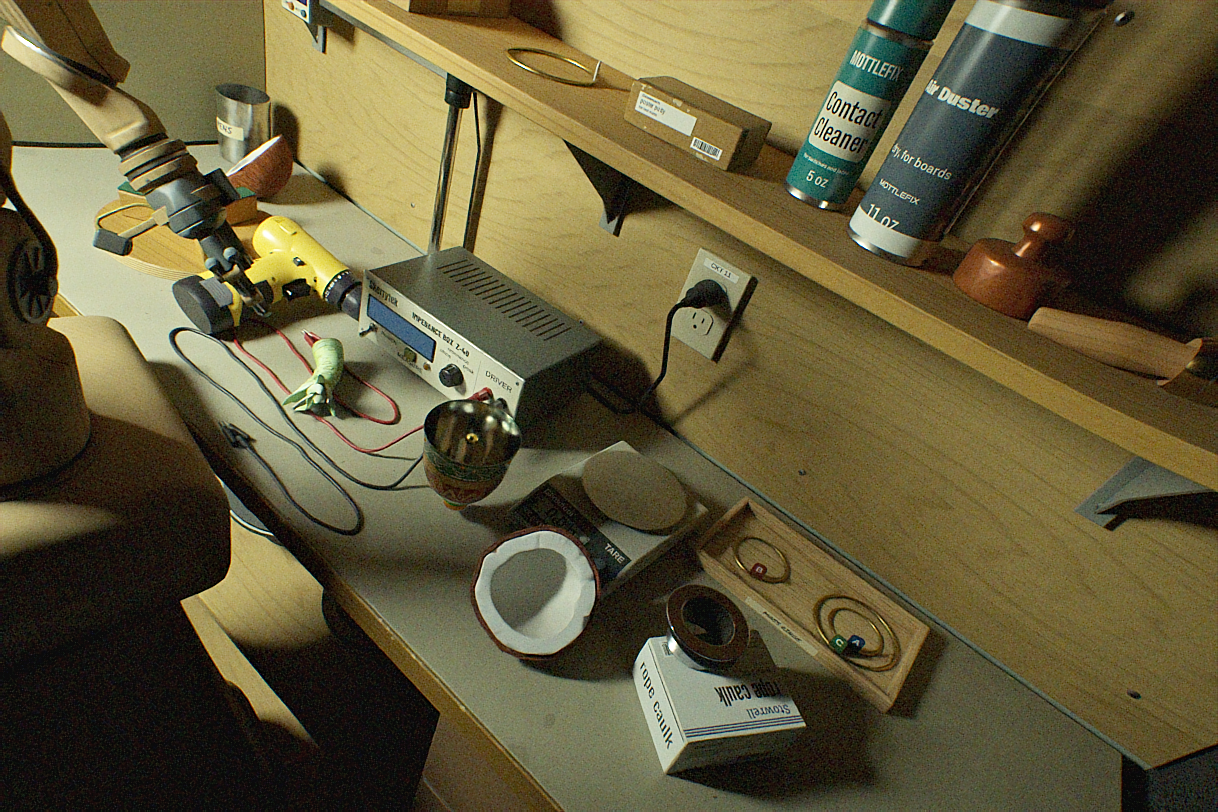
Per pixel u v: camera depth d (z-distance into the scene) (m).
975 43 0.465
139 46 1.041
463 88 0.862
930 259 0.571
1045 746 0.698
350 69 1.058
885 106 0.546
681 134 0.612
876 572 0.813
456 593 0.640
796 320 0.764
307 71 1.120
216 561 0.619
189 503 0.567
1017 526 0.701
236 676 1.279
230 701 0.986
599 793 0.541
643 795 0.549
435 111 0.983
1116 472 0.631
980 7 0.465
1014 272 0.500
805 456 0.815
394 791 0.874
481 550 0.685
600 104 0.658
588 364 0.870
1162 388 0.480
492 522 0.716
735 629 0.585
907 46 0.520
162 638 0.651
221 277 0.688
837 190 0.586
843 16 0.640
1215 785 0.671
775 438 0.831
